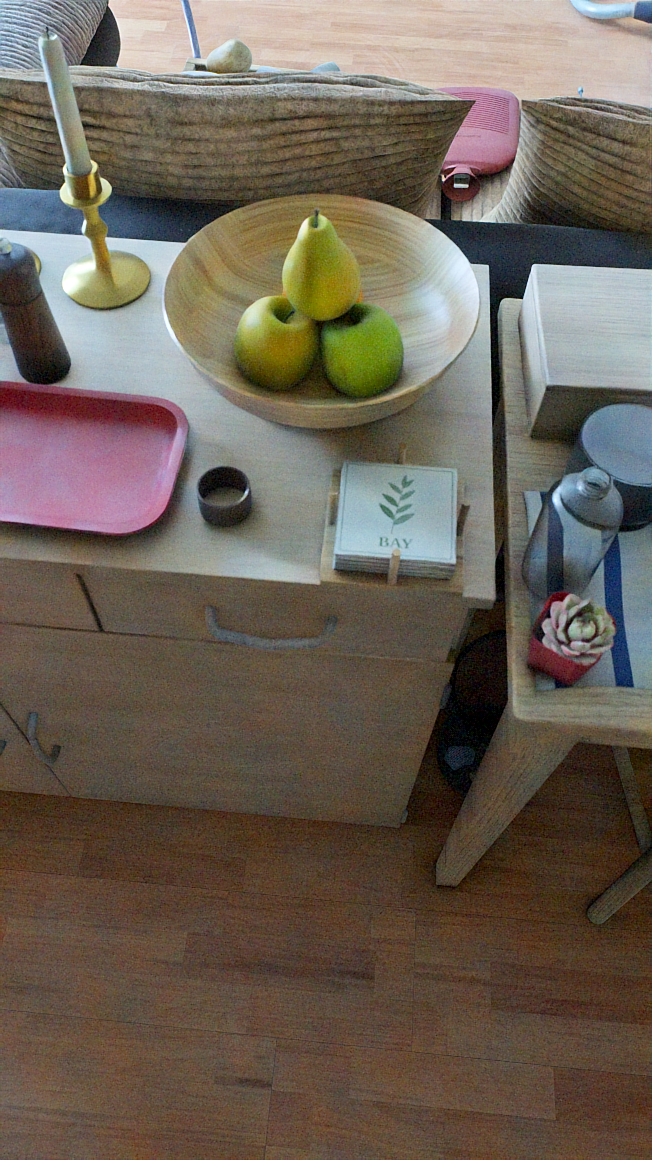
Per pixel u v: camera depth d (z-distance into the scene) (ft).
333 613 2.443
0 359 2.658
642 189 3.201
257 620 2.520
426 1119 3.776
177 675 2.903
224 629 2.434
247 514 2.341
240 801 4.081
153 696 3.078
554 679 2.248
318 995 4.031
